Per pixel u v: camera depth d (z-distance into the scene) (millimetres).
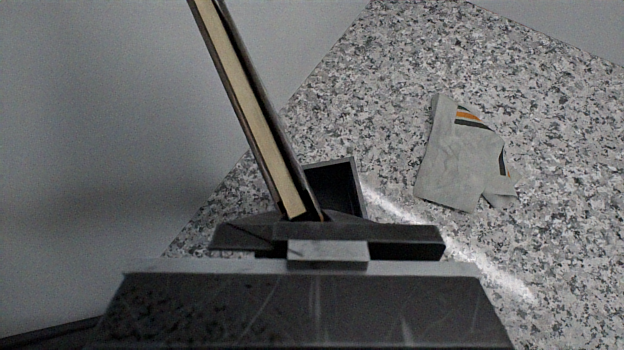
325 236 81
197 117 434
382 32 708
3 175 259
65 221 340
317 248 77
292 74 610
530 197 559
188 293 70
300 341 62
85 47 258
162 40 317
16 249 308
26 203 290
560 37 663
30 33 221
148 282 72
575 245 526
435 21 709
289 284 73
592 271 511
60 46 242
